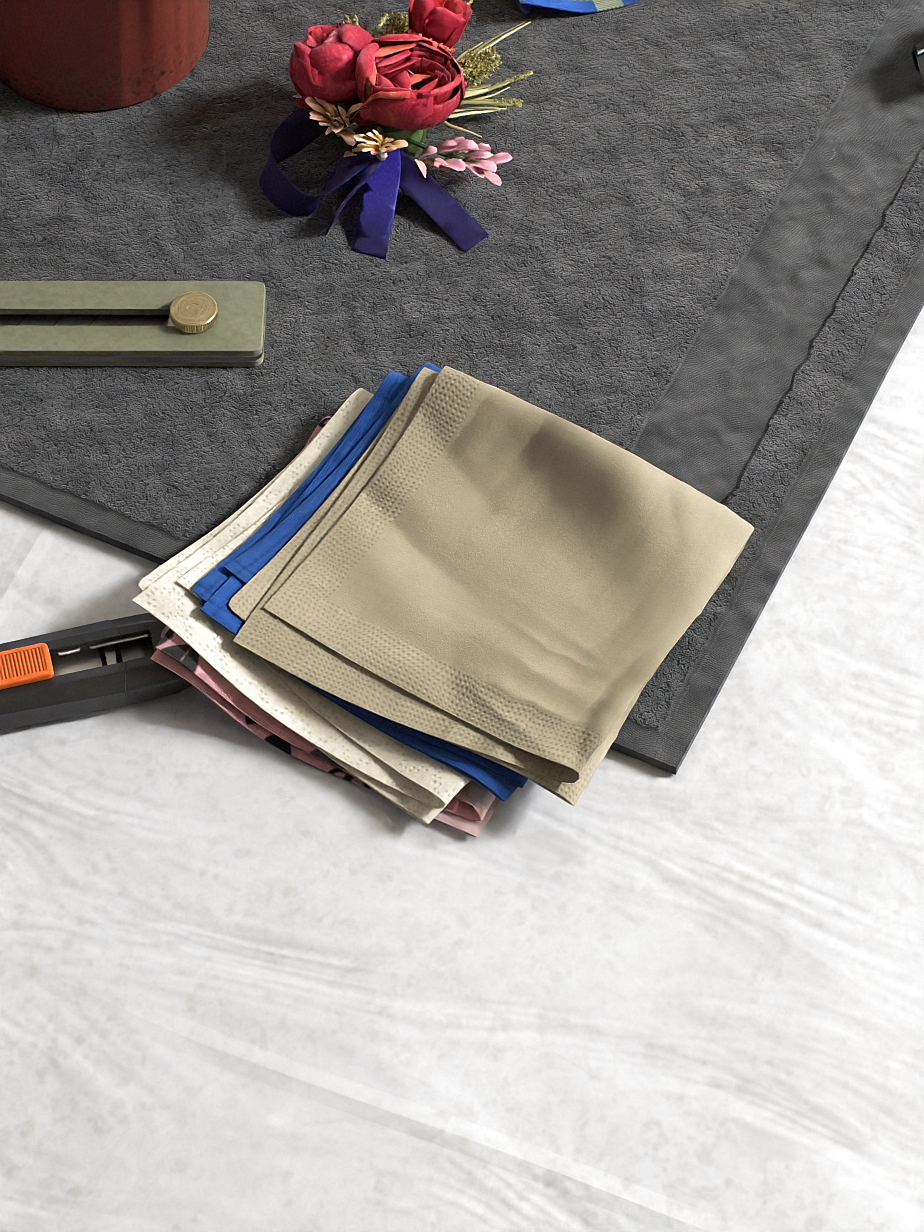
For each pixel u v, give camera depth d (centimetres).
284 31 101.4
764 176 96.8
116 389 90.5
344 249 94.5
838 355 91.5
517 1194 73.5
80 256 94.2
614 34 101.3
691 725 82.3
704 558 83.8
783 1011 76.9
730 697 83.5
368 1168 73.9
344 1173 73.8
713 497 87.7
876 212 95.7
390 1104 75.1
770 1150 74.3
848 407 90.1
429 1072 75.7
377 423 87.4
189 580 83.3
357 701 81.2
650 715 82.5
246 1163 74.0
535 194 96.2
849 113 98.8
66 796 81.2
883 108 99.0
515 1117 74.9
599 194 96.2
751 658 84.4
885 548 87.1
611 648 81.7
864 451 89.6
